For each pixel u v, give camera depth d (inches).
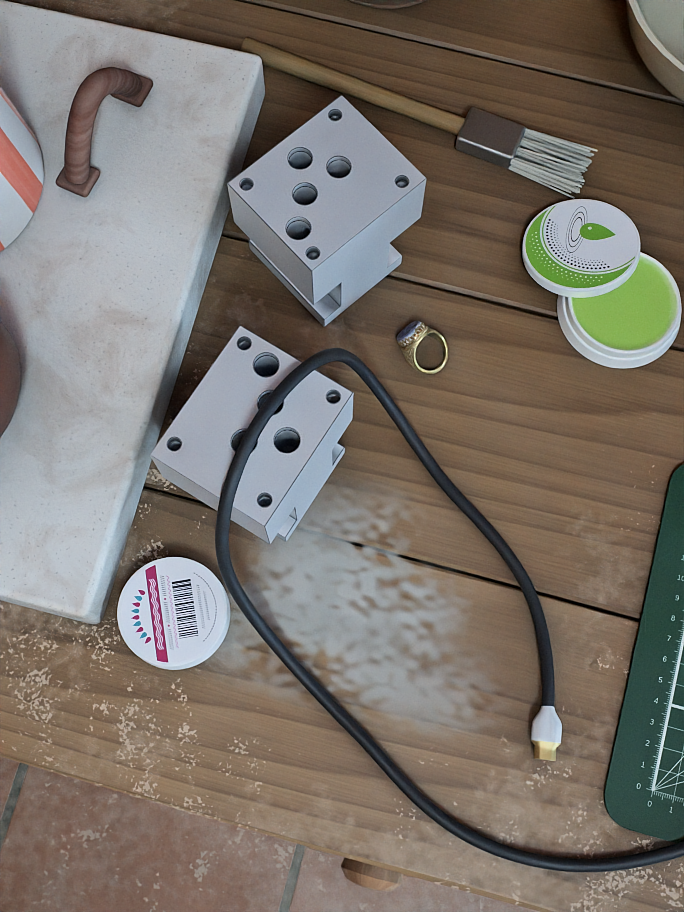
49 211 22.04
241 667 21.09
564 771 20.60
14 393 19.87
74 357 21.24
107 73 21.11
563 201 23.33
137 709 20.86
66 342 21.32
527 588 21.23
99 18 24.81
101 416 20.93
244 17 24.82
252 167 20.45
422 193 20.85
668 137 24.05
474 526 21.80
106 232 21.92
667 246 23.37
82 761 20.63
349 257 20.73
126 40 23.07
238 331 19.61
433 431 22.30
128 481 20.68
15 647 21.18
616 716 20.86
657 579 21.41
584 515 21.86
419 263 23.26
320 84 24.18
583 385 22.56
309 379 19.38
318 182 20.37
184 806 20.43
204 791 20.50
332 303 22.58
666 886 20.07
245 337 19.60
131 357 21.24
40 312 21.48
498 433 22.30
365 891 49.62
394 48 24.61
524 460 22.15
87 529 20.37
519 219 23.53
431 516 21.85
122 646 21.18
